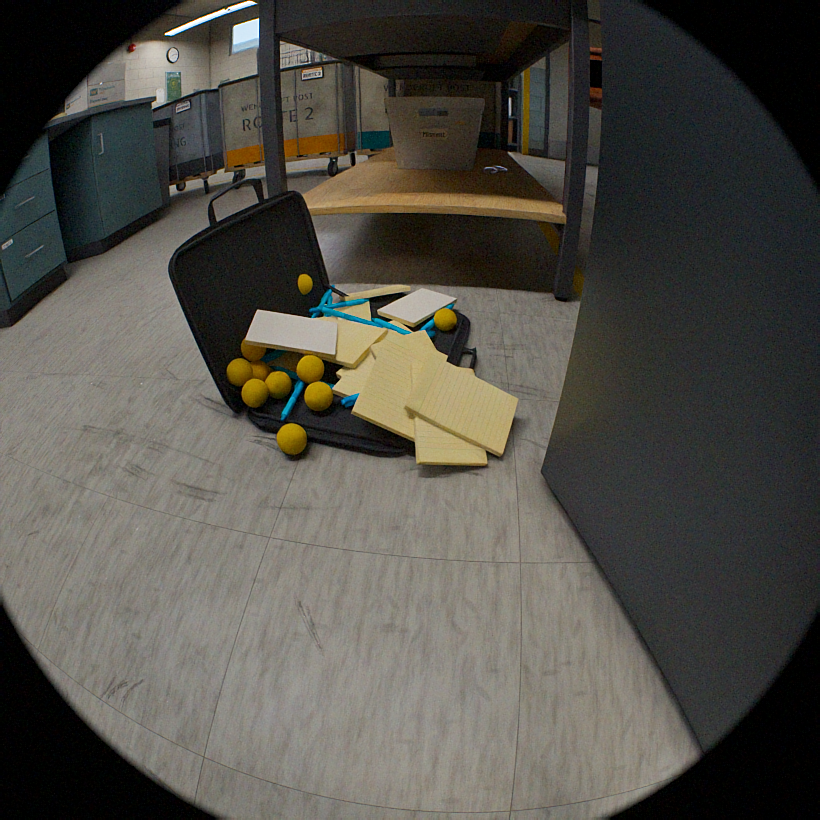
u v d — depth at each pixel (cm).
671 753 23.1
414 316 84.7
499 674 35.1
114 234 181.2
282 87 216.5
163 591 40.8
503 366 76.5
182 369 78.1
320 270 90.1
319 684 34.3
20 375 81.2
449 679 35.0
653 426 31.9
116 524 47.7
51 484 51.8
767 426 19.7
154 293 113.4
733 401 22.7
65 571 39.5
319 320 73.5
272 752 27.3
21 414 66.9
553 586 42.9
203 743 26.5
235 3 324.3
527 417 65.6
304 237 84.4
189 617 38.7
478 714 31.6
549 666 35.2
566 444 46.8
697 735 22.5
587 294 37.5
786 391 17.7
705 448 26.0
